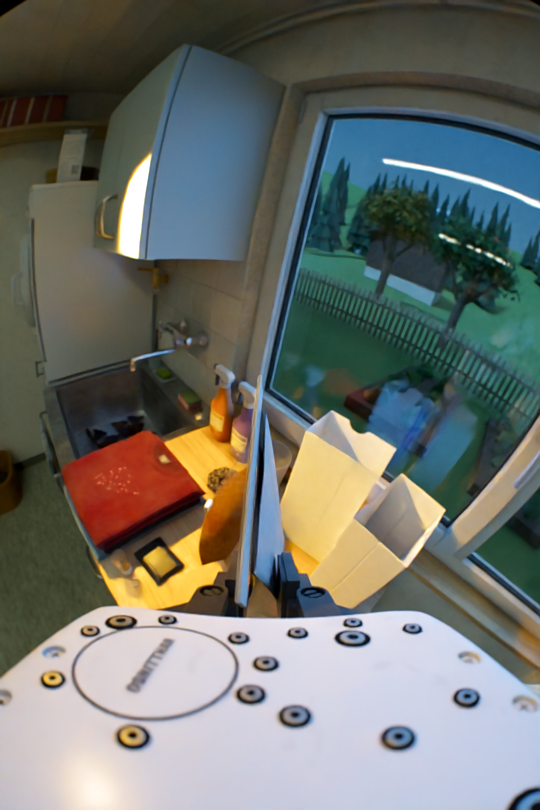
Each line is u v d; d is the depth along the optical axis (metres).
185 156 0.401
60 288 0.794
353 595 0.426
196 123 0.352
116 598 0.474
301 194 0.556
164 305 1.134
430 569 0.610
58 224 0.634
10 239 0.781
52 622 0.894
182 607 0.083
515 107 0.138
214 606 0.078
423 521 0.463
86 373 1.094
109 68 0.338
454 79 0.163
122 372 1.191
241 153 0.470
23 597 0.912
